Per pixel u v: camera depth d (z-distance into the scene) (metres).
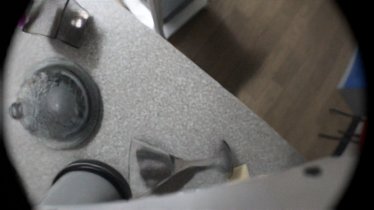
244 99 1.282
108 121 0.326
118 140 0.331
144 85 0.326
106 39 0.311
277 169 0.370
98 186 0.276
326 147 1.400
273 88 1.295
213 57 1.231
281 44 1.269
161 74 0.327
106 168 0.316
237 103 0.346
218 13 1.204
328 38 1.305
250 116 0.351
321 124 1.371
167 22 1.036
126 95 0.325
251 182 0.057
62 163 0.325
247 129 0.353
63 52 0.306
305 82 1.318
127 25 0.313
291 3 1.246
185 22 1.082
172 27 1.041
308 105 1.340
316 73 1.321
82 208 0.057
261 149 0.361
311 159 1.394
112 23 0.310
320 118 1.364
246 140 0.355
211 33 1.214
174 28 1.053
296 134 1.353
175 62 0.327
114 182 0.316
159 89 0.329
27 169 0.318
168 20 1.018
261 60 1.266
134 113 0.329
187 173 0.350
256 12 1.228
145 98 0.328
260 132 0.357
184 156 0.346
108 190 0.286
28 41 0.295
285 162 0.370
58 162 0.324
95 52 0.312
